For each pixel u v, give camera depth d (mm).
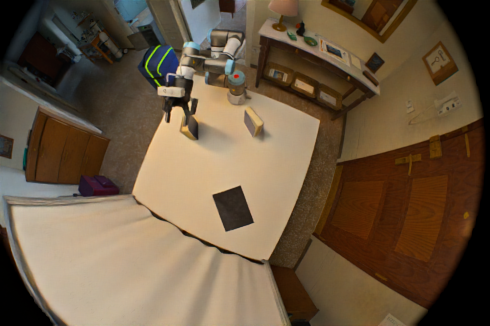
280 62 1449
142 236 492
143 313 151
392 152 655
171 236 638
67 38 1279
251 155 816
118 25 1255
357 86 889
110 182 1276
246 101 878
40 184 494
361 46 713
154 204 776
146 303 190
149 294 229
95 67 2016
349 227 847
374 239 541
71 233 214
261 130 841
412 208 340
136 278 269
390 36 415
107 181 1244
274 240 721
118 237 395
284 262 1284
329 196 1361
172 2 945
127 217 561
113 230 417
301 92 1416
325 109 1601
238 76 683
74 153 1007
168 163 821
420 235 202
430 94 263
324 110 1599
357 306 288
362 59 821
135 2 1937
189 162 818
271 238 724
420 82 342
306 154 807
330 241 986
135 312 139
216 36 531
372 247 519
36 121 392
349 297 402
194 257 562
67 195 749
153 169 817
